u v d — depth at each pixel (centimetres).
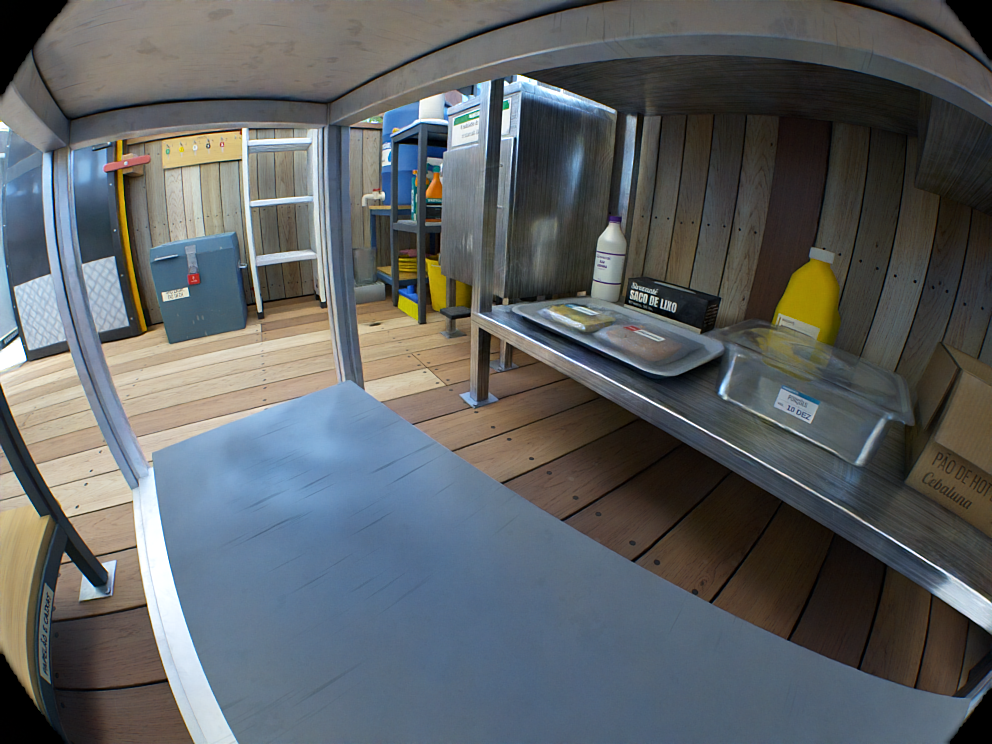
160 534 32.1
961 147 17.1
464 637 20.7
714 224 91.5
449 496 32.9
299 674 16.4
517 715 16.0
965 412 24.2
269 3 15.6
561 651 20.0
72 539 28.5
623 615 22.4
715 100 66.1
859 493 32.2
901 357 57.5
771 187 74.3
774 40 13.3
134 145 104.1
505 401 99.2
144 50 14.4
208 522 25.6
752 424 46.8
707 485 70.5
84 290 28.8
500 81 64.3
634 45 19.4
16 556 16.5
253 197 154.7
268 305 175.6
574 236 111.2
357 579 23.8
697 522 61.1
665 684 17.4
